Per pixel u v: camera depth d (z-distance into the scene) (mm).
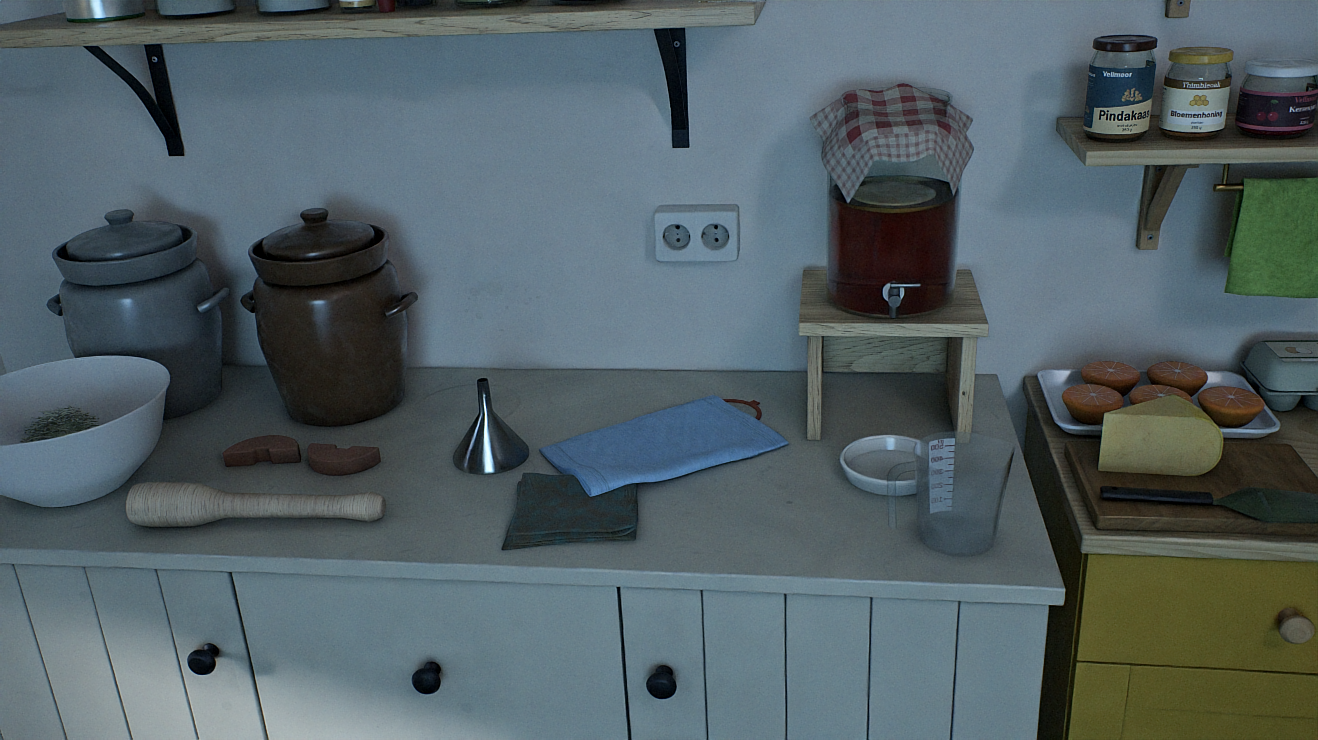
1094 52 1501
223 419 1680
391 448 1565
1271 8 1452
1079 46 1501
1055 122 1542
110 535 1390
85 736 1495
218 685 1428
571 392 1704
